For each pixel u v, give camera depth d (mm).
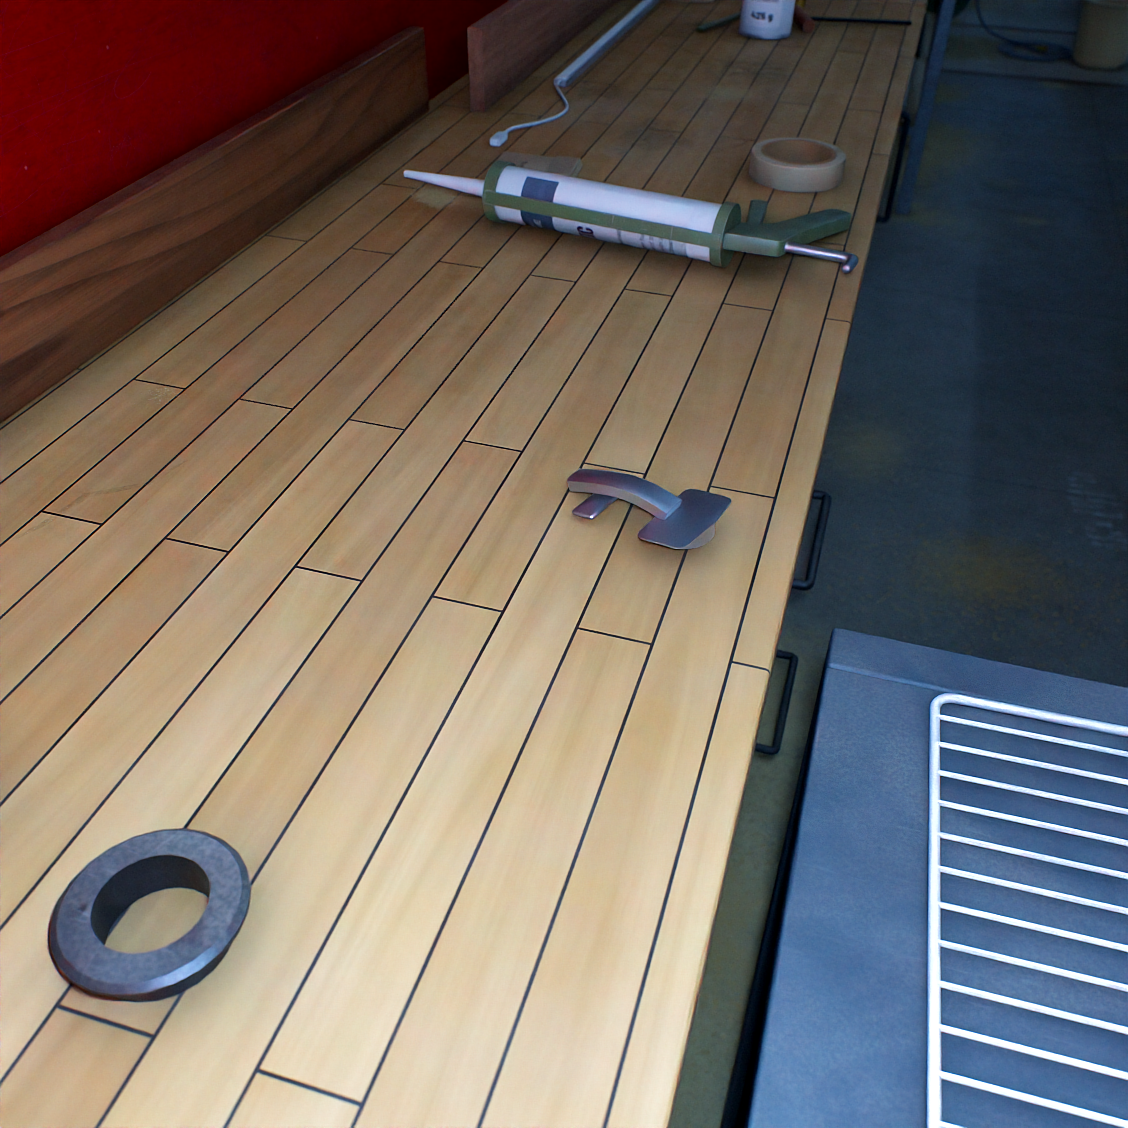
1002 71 4793
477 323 866
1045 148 4006
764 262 969
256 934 441
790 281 938
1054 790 611
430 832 482
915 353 2759
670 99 1342
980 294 3035
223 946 414
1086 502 2262
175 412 752
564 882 463
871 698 664
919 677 679
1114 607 2004
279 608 596
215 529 650
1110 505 2255
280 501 673
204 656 565
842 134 1249
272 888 458
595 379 800
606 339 849
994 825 591
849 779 614
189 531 648
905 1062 489
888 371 2683
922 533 2168
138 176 851
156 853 444
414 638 579
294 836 479
